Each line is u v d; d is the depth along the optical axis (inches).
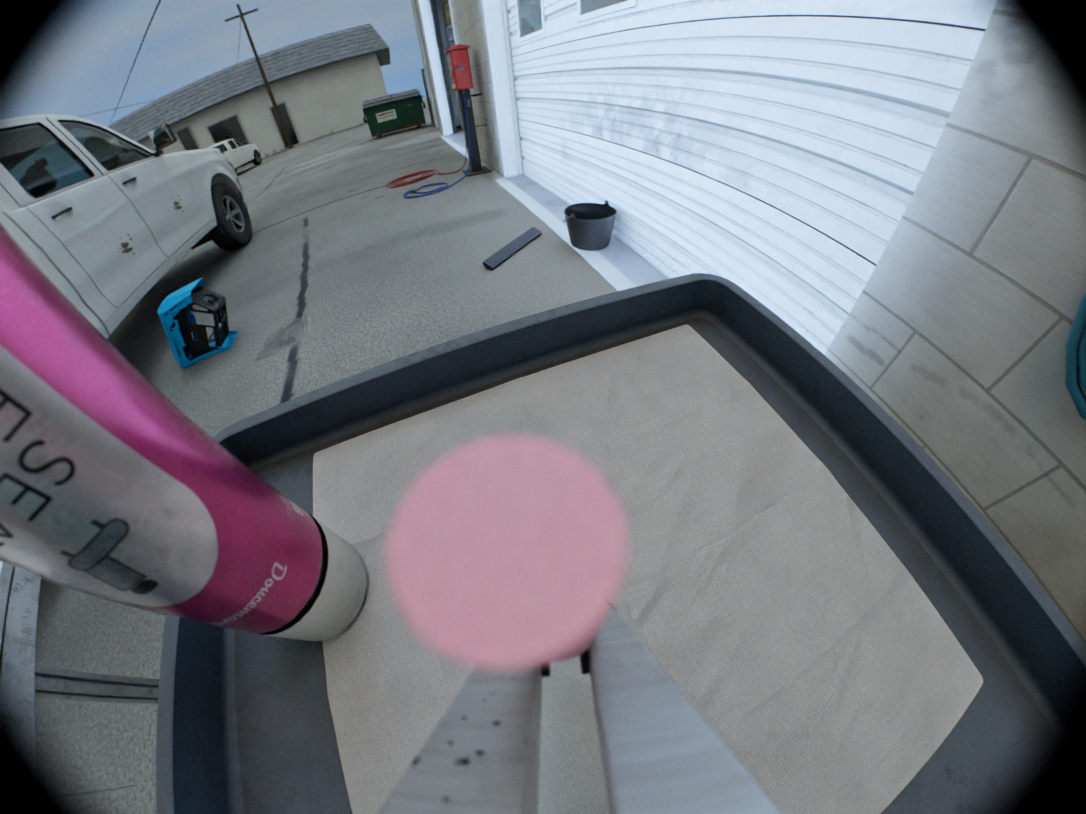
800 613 5.59
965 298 17.09
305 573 4.77
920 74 16.36
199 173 92.15
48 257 37.07
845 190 28.89
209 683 4.74
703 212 52.95
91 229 47.56
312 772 4.25
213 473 3.40
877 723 3.90
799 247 38.18
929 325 20.61
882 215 26.19
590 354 10.92
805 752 3.95
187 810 2.80
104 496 2.00
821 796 3.39
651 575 6.53
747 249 47.83
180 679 4.17
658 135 54.31
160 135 66.91
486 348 9.72
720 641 5.55
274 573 4.12
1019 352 14.15
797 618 5.54
